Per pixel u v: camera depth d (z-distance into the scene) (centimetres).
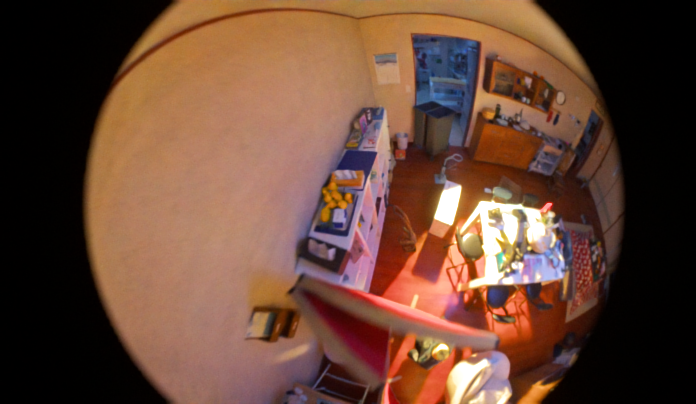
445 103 377.1
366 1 58.4
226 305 44.8
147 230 19.1
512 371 54.2
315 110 94.0
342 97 127.7
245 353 46.9
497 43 84.2
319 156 107.5
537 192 172.3
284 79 62.7
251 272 60.0
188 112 27.0
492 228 114.6
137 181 15.3
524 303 104.3
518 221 78.9
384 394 77.8
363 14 106.6
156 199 22.3
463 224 191.0
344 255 79.9
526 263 85.3
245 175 55.3
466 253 133.0
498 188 135.1
